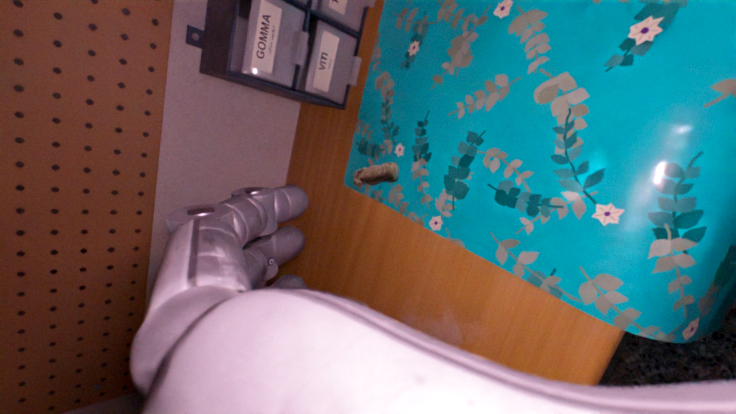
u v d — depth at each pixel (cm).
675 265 15.5
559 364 18.9
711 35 14.3
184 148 40.4
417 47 29.1
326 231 40.1
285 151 49.3
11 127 29.1
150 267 42.7
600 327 17.4
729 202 14.7
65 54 29.7
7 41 27.3
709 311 17.1
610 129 17.1
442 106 26.5
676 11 15.2
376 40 33.9
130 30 31.9
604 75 17.5
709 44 14.3
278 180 50.3
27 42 28.0
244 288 5.5
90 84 31.4
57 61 29.5
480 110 23.7
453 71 25.8
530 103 20.8
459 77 25.3
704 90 14.4
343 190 37.6
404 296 29.0
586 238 17.8
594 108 17.8
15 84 28.4
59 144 31.5
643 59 16.1
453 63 25.9
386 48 32.6
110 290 38.7
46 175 31.7
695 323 16.8
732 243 15.6
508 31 22.3
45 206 32.4
